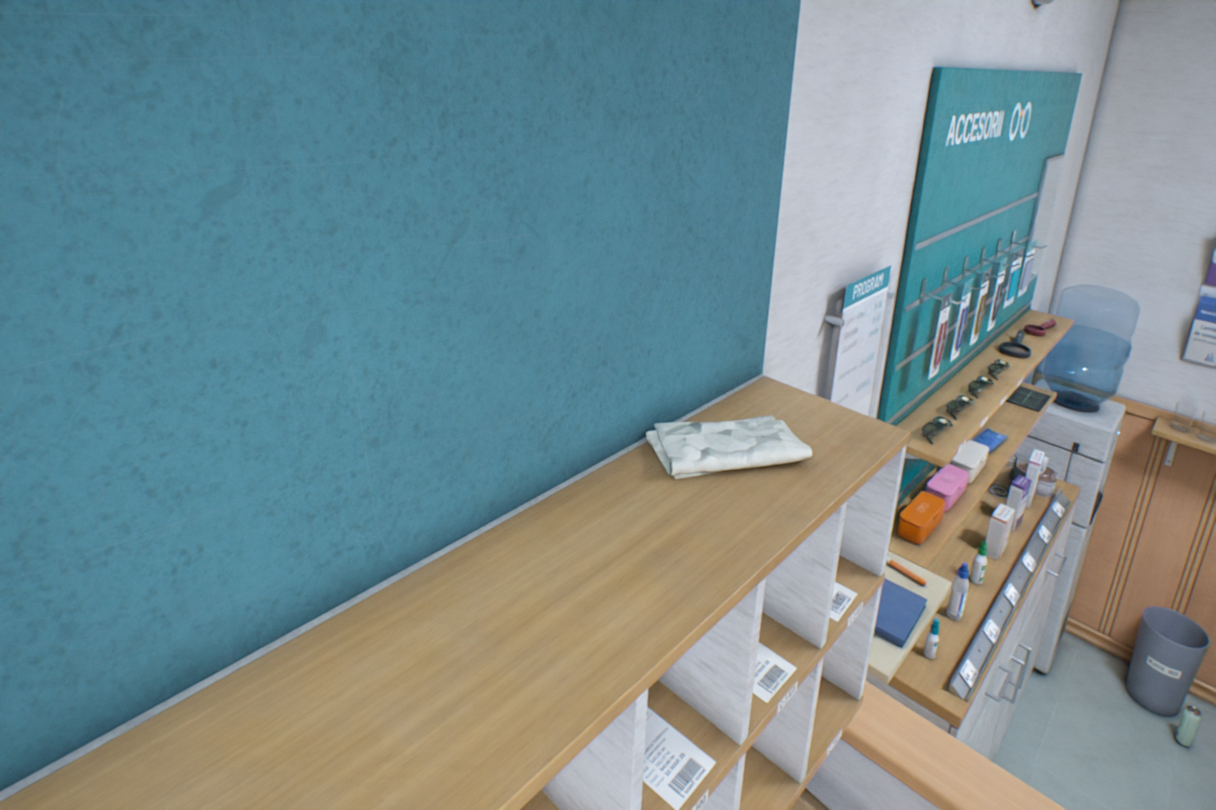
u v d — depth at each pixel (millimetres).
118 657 528
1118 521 3047
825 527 912
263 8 502
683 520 810
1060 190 2679
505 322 740
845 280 1371
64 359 461
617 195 825
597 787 680
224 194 510
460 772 518
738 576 728
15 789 490
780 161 1085
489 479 775
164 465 521
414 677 593
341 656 609
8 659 476
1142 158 2743
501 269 720
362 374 628
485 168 676
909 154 1469
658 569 732
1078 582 3206
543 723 559
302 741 534
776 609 996
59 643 496
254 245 534
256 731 540
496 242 707
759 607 766
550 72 709
